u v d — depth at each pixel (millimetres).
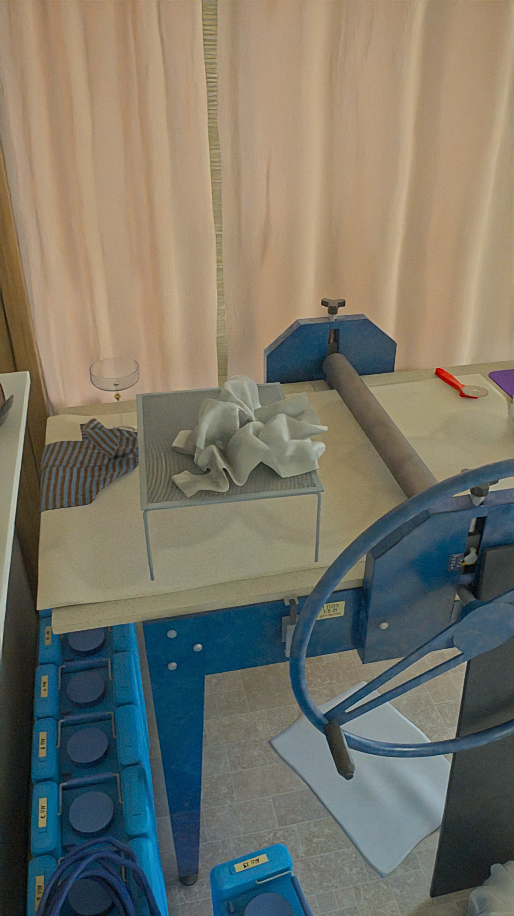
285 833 1720
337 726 1160
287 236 1714
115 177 1593
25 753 1842
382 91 1588
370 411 1515
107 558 1237
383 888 1604
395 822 1736
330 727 1158
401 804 1776
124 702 1548
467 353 2076
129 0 1440
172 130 1583
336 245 1840
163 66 1509
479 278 1962
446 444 1537
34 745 1450
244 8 1500
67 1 1366
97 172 1597
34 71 1423
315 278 1843
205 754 1908
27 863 1658
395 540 1109
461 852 1520
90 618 1120
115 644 1682
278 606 1179
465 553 1161
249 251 1789
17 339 1818
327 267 1865
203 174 1626
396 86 1571
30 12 1369
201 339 1854
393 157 1653
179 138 1595
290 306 1808
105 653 1715
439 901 1576
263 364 1791
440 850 1499
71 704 1589
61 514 1336
